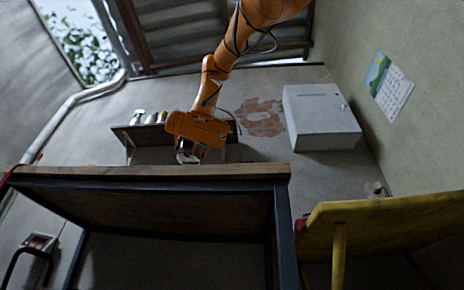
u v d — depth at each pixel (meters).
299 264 0.673
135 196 0.554
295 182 0.980
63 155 1.351
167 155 1.210
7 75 1.161
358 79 1.129
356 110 1.188
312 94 1.181
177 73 1.851
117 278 0.773
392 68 0.798
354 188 0.908
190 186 0.436
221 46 0.507
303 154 1.083
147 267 0.798
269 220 0.557
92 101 1.807
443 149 0.553
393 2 0.706
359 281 0.652
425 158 0.642
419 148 0.674
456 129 0.494
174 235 0.844
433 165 0.601
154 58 2.035
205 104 0.592
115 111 1.617
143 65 1.828
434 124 0.590
